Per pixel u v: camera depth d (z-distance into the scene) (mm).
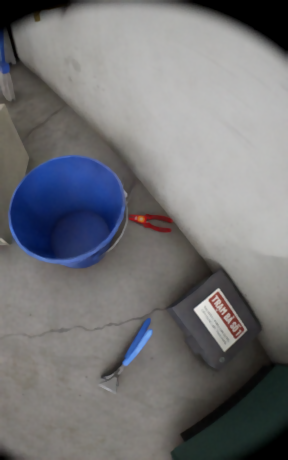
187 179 565
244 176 383
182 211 690
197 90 338
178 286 719
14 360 615
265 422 341
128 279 721
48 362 624
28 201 582
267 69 190
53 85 964
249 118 287
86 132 908
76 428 547
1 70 784
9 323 655
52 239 748
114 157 866
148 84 436
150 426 561
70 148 877
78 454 504
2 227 669
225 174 429
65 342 649
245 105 275
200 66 287
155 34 294
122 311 689
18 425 527
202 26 209
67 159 560
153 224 782
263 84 217
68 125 923
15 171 737
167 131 507
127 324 676
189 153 491
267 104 237
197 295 611
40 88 1037
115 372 582
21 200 549
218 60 248
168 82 382
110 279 719
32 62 993
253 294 568
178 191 641
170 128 489
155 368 633
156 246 758
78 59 588
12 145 680
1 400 557
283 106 214
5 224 691
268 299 509
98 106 723
